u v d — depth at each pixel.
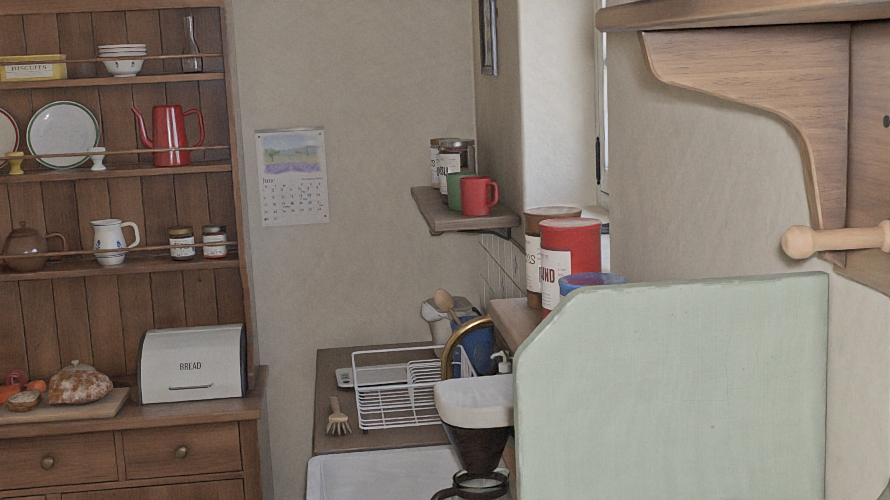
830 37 0.895
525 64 2.560
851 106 0.905
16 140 3.167
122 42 3.191
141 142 3.246
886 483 0.929
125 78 3.013
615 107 1.727
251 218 3.351
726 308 1.000
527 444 1.002
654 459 1.018
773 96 0.899
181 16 3.196
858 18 0.798
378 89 3.325
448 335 3.217
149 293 3.326
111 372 3.356
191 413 2.966
